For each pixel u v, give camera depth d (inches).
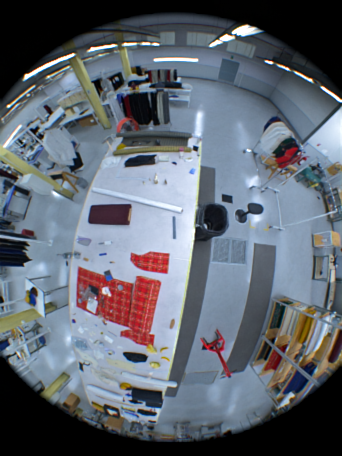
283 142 52.28
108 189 62.33
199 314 78.51
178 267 53.49
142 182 62.91
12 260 45.57
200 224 56.09
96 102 79.94
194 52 111.71
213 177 103.52
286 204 99.26
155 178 61.73
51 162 109.09
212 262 87.81
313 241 89.72
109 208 54.24
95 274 52.04
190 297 81.82
